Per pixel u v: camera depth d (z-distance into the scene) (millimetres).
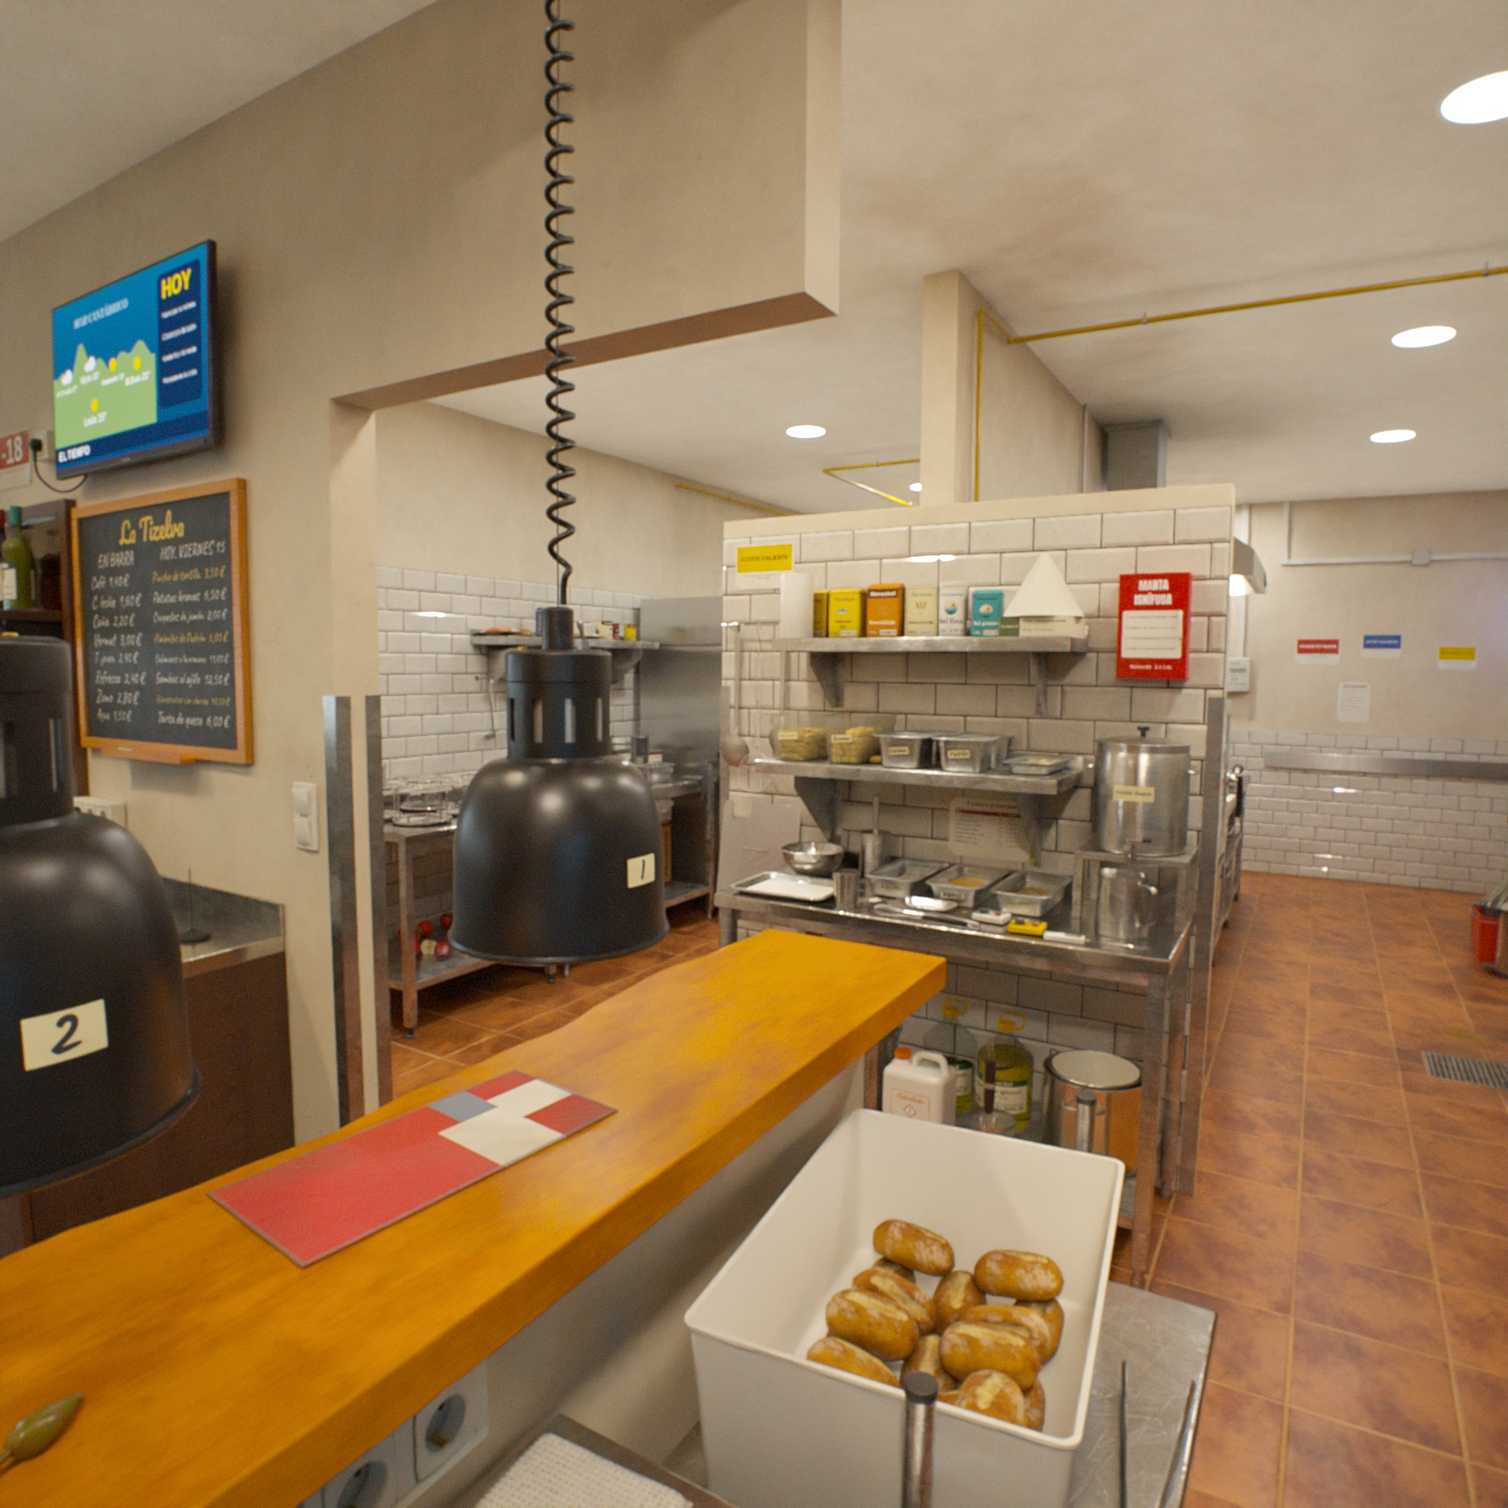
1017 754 2997
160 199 2364
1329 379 4166
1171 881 2799
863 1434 819
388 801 4633
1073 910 2672
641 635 6188
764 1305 1041
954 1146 1268
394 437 4571
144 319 2300
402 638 4672
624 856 825
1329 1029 4161
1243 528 7336
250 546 2249
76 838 482
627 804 836
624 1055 1037
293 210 2088
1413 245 2812
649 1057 1032
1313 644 7179
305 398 2105
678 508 6600
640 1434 965
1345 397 4433
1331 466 5937
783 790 3455
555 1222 719
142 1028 489
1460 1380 2041
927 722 3156
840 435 5393
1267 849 7443
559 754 838
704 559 6907
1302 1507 1729
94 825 505
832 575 3295
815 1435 841
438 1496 730
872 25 1896
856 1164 1321
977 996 3135
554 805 803
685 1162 828
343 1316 606
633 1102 924
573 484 5677
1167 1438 984
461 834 835
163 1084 504
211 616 2328
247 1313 606
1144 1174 2354
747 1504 887
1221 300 3306
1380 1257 2505
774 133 1469
